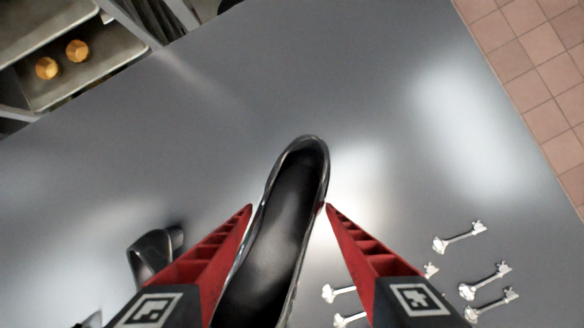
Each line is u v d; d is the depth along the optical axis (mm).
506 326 433
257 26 468
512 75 1182
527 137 439
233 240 120
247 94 466
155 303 65
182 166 469
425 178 446
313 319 450
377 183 450
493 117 442
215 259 91
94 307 471
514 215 436
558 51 1174
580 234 430
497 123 442
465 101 445
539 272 432
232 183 463
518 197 437
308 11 464
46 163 483
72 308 473
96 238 474
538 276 432
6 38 489
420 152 447
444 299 68
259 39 468
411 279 77
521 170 438
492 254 437
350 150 454
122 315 61
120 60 624
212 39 472
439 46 450
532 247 434
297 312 451
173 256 466
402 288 72
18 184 485
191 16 600
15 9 489
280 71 464
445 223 442
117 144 477
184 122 471
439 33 451
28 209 482
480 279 437
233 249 120
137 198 472
